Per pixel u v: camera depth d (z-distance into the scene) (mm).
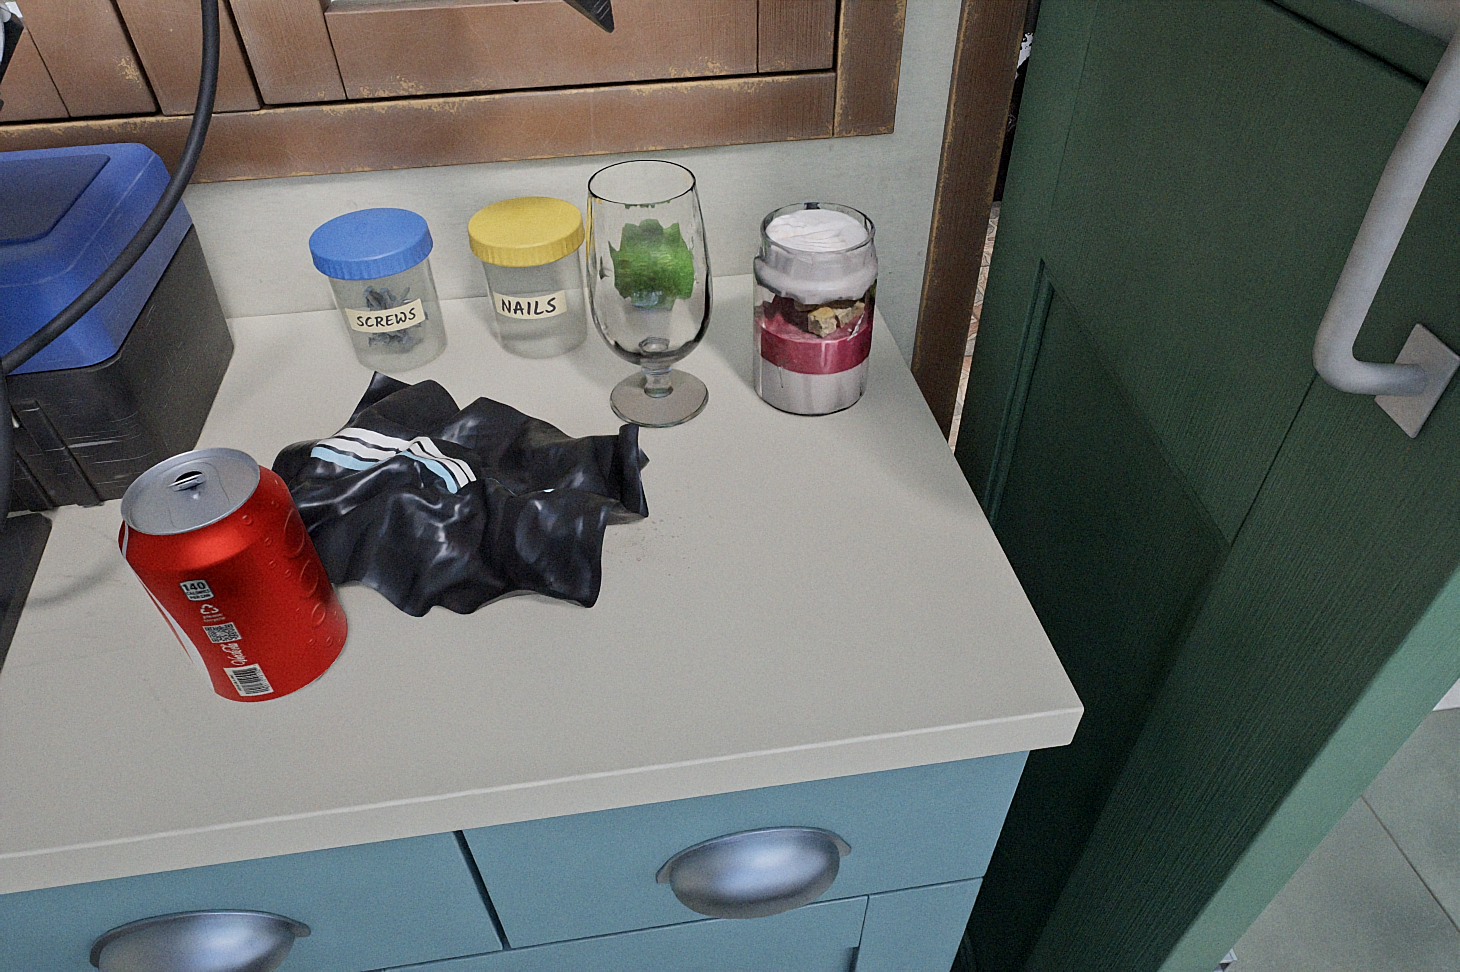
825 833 472
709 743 407
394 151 619
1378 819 1251
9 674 442
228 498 374
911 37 627
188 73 571
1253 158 391
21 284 442
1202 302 435
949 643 447
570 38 589
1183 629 474
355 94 593
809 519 514
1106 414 567
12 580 475
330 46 573
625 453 511
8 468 351
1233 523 419
